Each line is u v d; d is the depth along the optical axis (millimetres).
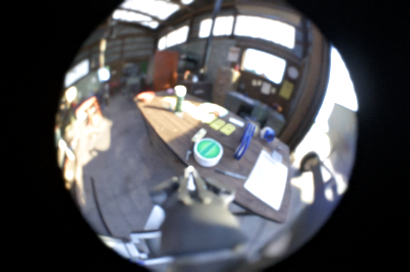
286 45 795
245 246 262
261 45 1214
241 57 1754
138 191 672
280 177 298
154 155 1162
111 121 1461
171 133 443
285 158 412
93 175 390
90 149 630
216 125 571
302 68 740
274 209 175
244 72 1955
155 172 960
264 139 542
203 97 2274
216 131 522
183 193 86
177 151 363
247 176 311
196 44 2239
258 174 316
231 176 307
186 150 377
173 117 565
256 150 444
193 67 2855
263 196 231
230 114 750
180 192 87
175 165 911
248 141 307
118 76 3136
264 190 252
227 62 2087
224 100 2002
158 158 1141
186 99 871
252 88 2037
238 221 592
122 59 2654
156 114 564
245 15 780
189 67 2724
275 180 287
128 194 576
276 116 1403
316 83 449
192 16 1469
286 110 1531
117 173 704
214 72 2514
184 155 354
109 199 350
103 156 747
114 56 1960
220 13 1094
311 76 476
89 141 715
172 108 656
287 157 421
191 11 1208
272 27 681
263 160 384
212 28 1153
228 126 586
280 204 186
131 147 1134
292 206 561
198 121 575
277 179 290
